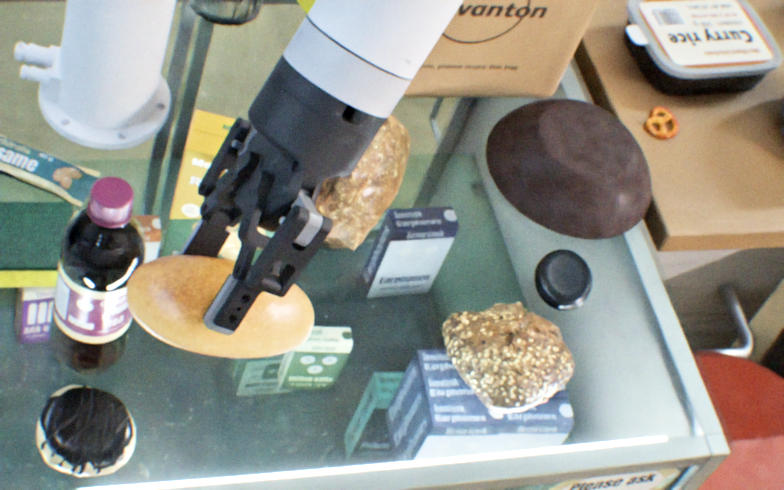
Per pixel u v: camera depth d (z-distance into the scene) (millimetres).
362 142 871
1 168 1262
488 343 1257
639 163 1431
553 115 1430
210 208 932
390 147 1318
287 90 854
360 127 860
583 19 1427
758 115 1597
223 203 928
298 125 852
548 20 1418
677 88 1562
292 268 864
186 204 1203
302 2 877
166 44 1294
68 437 1118
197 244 943
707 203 1487
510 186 1409
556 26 1428
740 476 1636
